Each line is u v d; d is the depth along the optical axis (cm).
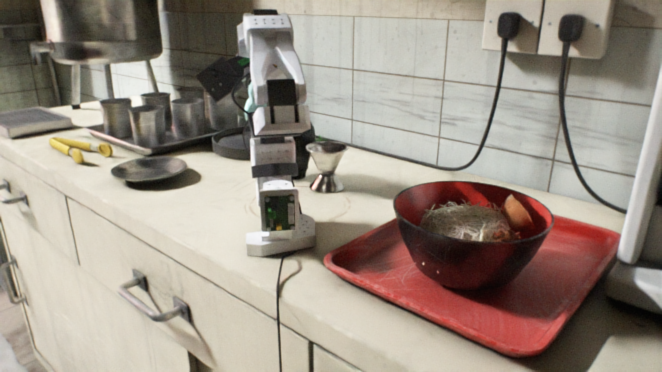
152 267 68.9
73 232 87.9
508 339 43.1
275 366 54.3
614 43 66.0
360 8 91.7
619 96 67.4
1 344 171.6
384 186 79.1
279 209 53.6
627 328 44.8
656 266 48.4
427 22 83.5
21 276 133.5
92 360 109.7
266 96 49.5
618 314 46.8
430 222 50.2
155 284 69.8
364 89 96.3
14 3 181.2
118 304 88.2
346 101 100.1
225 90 60.8
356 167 87.9
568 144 68.8
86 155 94.3
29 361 163.8
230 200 73.5
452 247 44.6
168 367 80.6
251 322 55.1
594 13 63.6
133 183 80.0
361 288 50.7
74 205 83.2
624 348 42.2
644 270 47.7
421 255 48.0
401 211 53.7
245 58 62.5
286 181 59.3
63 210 87.7
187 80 135.7
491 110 74.9
